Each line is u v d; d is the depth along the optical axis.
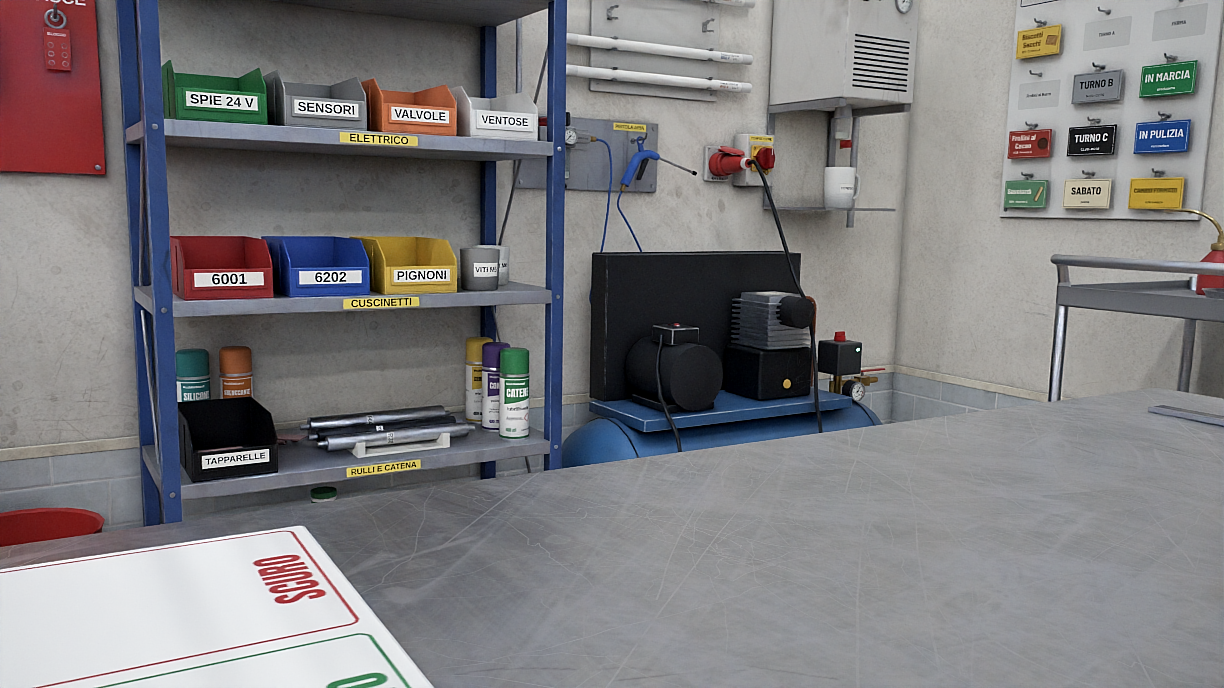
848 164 2.972
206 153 2.040
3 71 1.826
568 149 2.460
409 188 2.273
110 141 1.948
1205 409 0.661
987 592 0.334
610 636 0.294
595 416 2.615
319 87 2.008
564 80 2.022
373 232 2.243
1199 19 2.314
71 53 1.877
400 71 2.226
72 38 1.875
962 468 0.495
